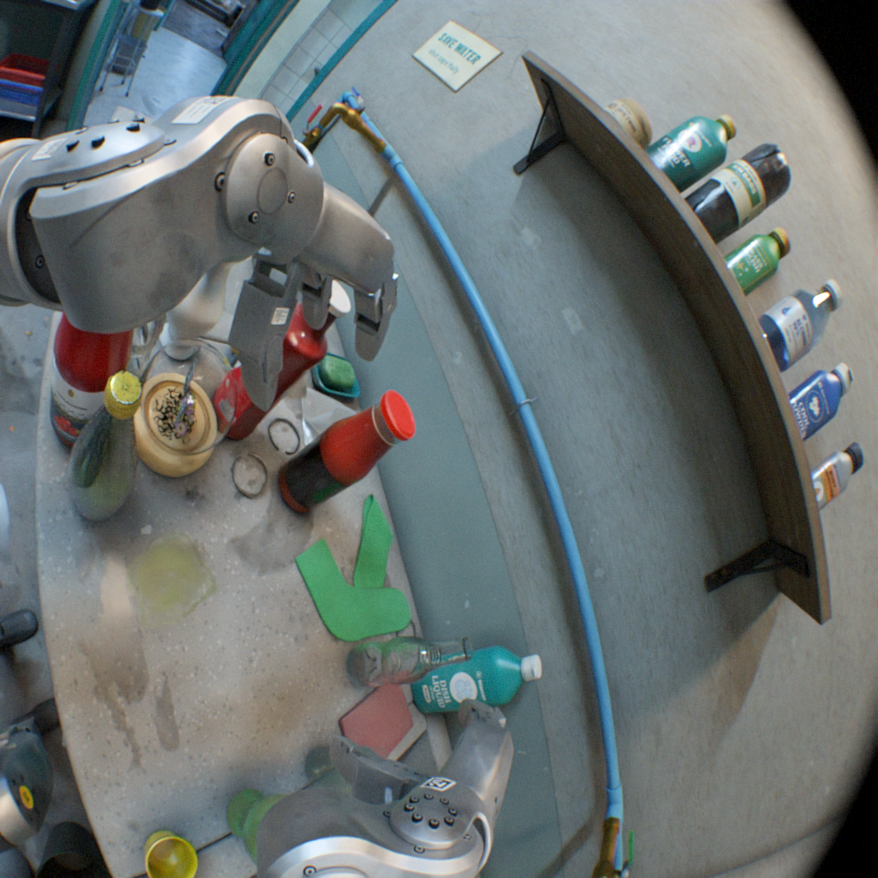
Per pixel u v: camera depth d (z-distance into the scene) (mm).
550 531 485
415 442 669
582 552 445
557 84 308
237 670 369
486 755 161
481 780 145
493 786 143
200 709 319
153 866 194
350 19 1334
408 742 501
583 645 428
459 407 607
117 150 62
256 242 120
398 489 695
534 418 484
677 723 289
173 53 2494
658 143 247
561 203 451
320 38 1419
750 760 169
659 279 347
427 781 144
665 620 338
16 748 251
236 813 278
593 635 392
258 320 180
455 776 151
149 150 69
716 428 297
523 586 511
